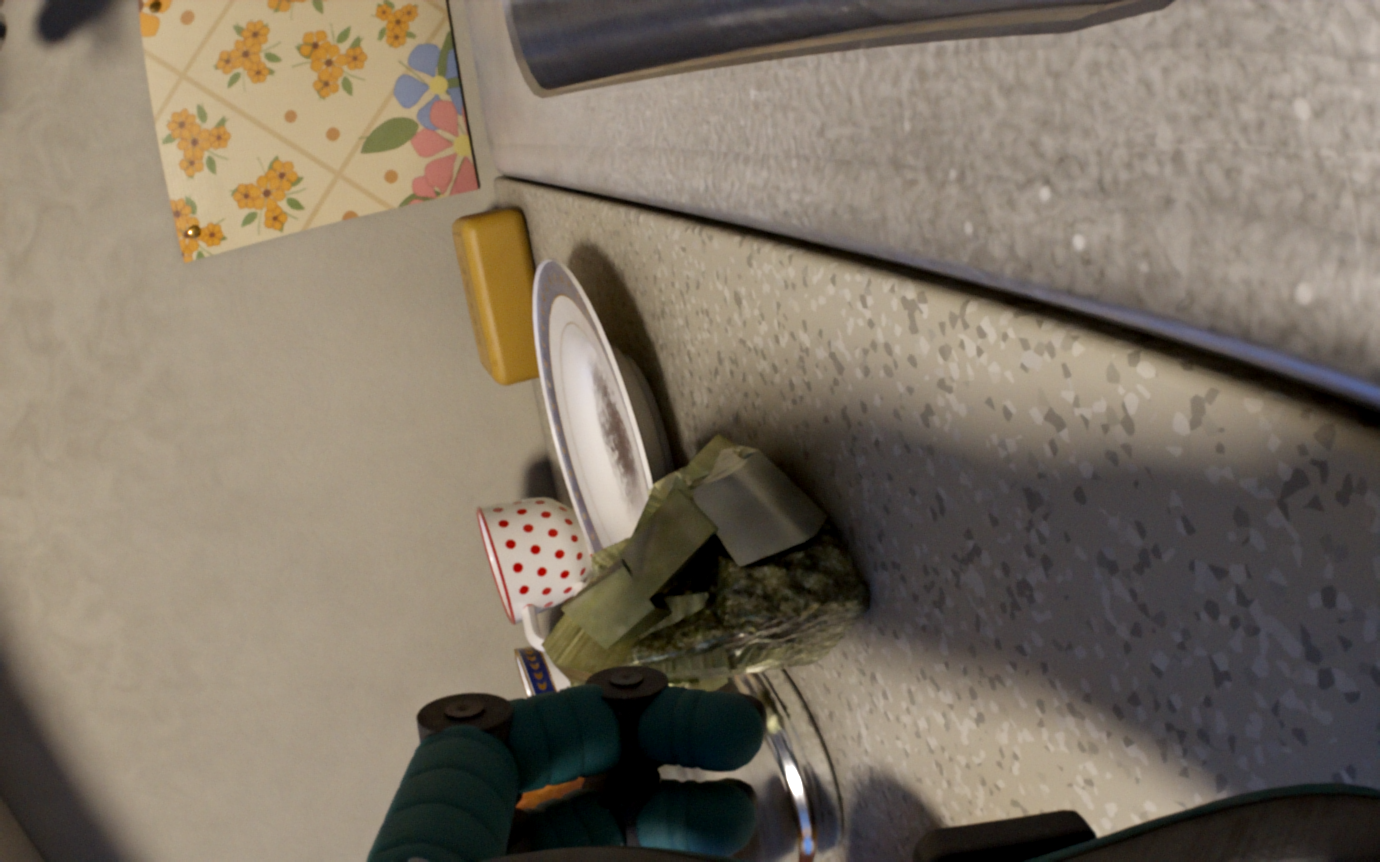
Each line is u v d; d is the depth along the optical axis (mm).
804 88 156
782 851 224
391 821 87
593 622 180
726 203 199
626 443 316
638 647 180
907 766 185
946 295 134
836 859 245
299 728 534
